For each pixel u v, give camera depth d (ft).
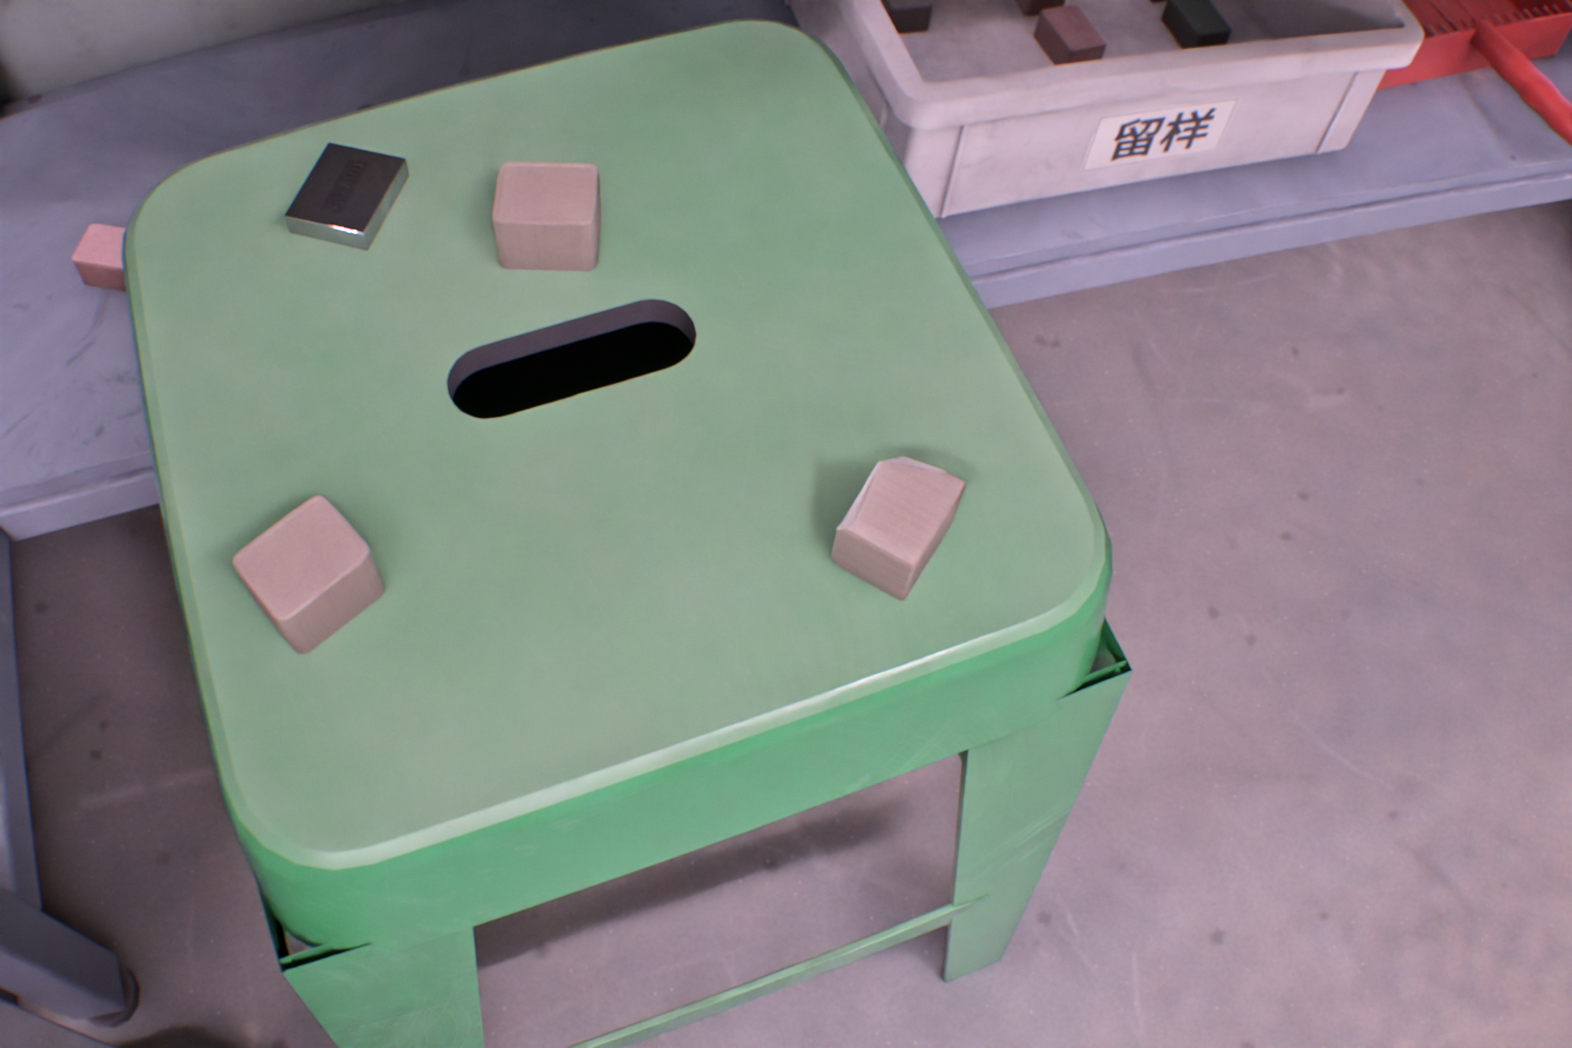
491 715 1.221
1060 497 1.369
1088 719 1.547
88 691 2.709
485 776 1.194
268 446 1.331
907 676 1.274
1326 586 3.044
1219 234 2.822
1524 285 3.547
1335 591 3.040
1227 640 2.962
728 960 2.570
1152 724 2.858
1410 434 3.265
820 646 1.276
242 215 1.466
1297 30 2.923
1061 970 2.602
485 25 2.891
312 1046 2.423
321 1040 2.431
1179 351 3.321
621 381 1.442
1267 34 3.031
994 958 2.565
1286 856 2.737
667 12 2.942
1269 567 3.056
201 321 1.396
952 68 2.875
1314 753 2.850
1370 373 3.343
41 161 2.647
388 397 1.367
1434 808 2.805
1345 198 2.864
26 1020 1.120
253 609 1.249
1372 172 2.893
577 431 1.364
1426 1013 2.590
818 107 1.595
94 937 2.472
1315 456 3.209
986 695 1.355
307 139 1.524
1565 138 2.809
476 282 1.441
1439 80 3.079
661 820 1.290
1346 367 3.345
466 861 1.203
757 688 1.252
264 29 2.937
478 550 1.296
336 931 1.243
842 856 2.682
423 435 1.350
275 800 1.167
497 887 1.271
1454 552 3.114
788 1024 2.521
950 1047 2.519
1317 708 2.900
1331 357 3.356
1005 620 1.302
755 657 1.266
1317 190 2.847
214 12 2.841
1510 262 3.583
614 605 1.280
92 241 2.459
